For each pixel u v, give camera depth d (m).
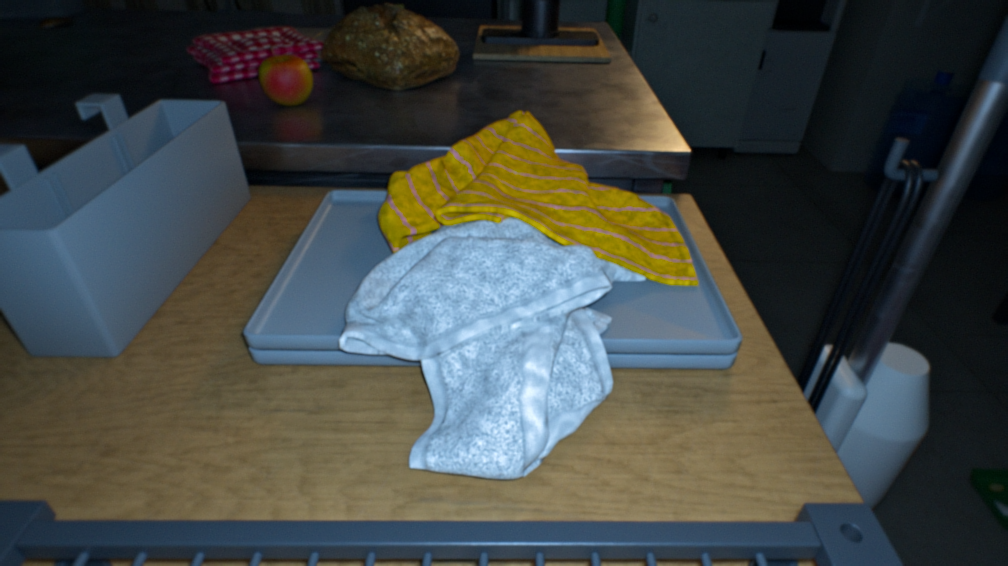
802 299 1.756
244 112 0.672
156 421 0.341
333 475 0.314
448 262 0.366
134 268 0.399
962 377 1.491
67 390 0.360
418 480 0.313
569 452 0.332
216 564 0.272
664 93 2.440
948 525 1.137
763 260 1.936
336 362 0.380
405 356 0.346
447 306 0.349
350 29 0.746
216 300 0.440
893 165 0.469
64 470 0.312
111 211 0.375
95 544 0.236
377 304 0.378
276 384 0.369
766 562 0.244
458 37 1.029
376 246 0.477
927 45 2.275
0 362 0.378
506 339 0.341
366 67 0.744
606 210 0.518
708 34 2.306
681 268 0.455
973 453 1.287
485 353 0.336
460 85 0.787
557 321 0.349
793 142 2.666
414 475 0.316
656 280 0.440
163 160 0.431
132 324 0.398
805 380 0.640
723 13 2.261
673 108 2.479
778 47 2.415
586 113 0.706
